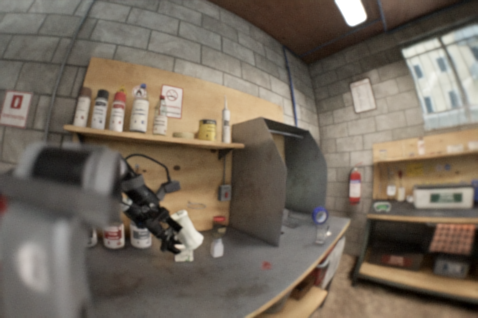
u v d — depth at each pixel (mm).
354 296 550
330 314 500
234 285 400
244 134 1024
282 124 1067
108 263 461
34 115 610
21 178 68
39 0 607
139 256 565
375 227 979
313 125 1892
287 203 1276
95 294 280
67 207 74
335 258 485
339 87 1692
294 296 689
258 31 1618
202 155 1012
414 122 771
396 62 917
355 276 688
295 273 404
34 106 611
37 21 614
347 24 1157
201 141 819
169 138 746
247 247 683
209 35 1237
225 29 1349
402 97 897
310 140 1178
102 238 654
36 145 103
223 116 1009
